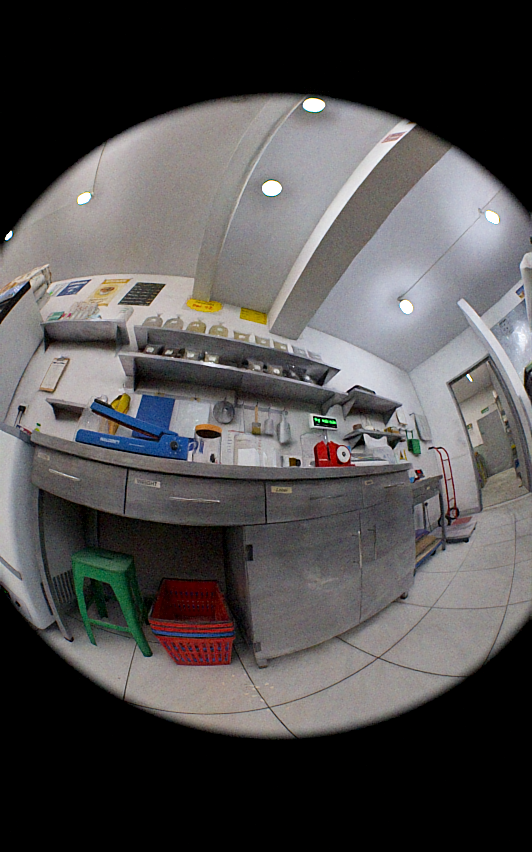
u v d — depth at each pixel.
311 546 0.543
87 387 0.898
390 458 1.304
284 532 0.535
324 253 1.046
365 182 0.439
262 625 0.350
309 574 0.492
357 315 1.955
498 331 1.214
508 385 1.101
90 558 0.322
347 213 0.712
